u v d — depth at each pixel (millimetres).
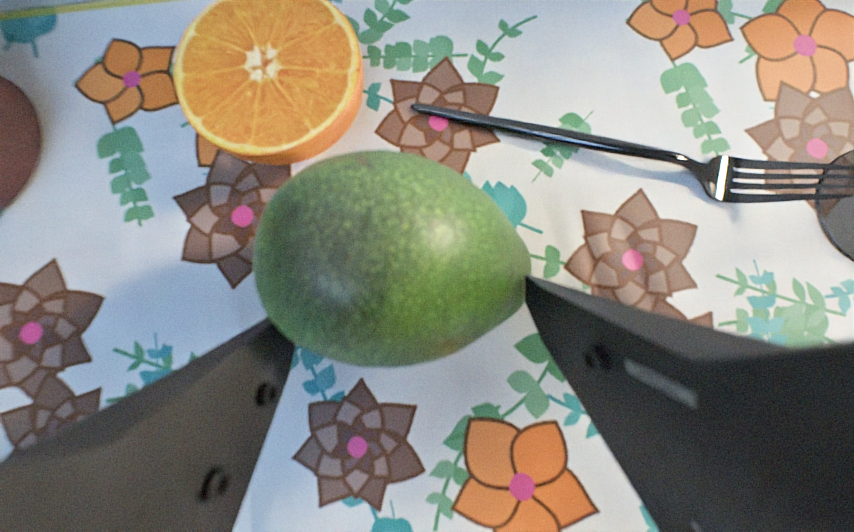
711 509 52
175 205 147
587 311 73
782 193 147
